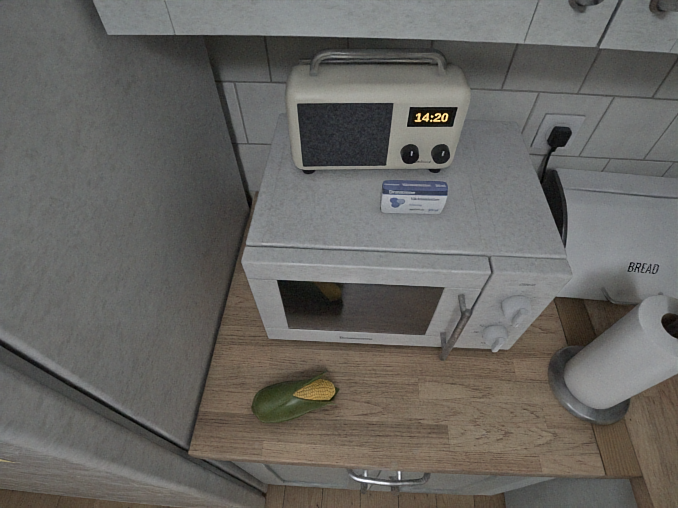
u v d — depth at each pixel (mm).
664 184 770
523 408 669
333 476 1048
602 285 760
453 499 1353
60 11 323
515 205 592
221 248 773
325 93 509
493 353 731
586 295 783
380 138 560
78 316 367
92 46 367
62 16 325
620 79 710
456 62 706
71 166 349
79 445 372
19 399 300
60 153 335
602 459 619
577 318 775
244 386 693
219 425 652
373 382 698
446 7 336
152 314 510
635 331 516
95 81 375
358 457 623
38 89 306
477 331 661
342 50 497
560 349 729
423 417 661
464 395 683
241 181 889
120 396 442
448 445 634
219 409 668
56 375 354
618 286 757
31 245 308
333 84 511
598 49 670
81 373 374
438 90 510
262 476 1076
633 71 696
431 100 515
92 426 392
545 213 582
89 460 392
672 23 332
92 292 387
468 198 600
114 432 431
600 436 640
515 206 590
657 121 774
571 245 734
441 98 514
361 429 649
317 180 624
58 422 344
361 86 511
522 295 561
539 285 537
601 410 654
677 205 741
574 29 343
